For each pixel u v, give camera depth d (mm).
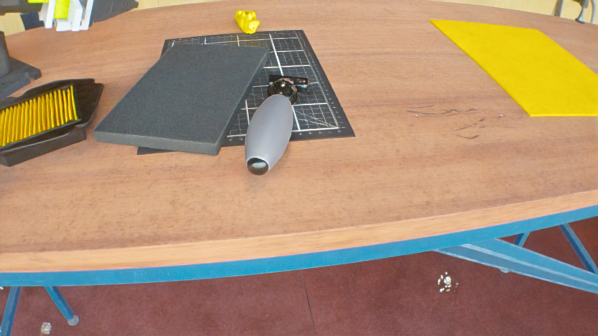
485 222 366
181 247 320
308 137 424
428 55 603
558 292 1486
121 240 318
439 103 491
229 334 1386
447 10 800
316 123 444
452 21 735
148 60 571
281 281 1568
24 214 333
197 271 354
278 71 536
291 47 597
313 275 1593
